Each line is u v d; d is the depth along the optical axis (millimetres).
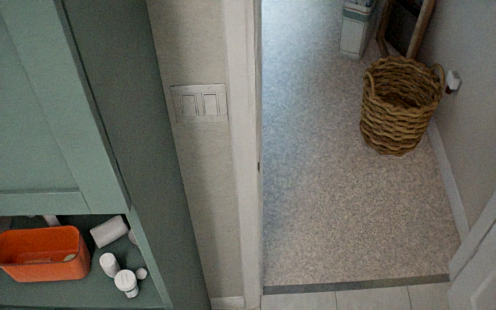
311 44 2971
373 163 2415
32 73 505
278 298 2014
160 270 930
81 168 636
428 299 1975
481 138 1927
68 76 511
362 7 2562
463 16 2011
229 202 1406
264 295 2025
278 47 2961
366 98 2278
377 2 2692
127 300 1069
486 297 1588
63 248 1138
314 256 2125
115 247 1151
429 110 2152
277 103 2679
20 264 1016
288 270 2090
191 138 1189
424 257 2095
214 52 987
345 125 2570
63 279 1092
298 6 3214
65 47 481
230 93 1055
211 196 1381
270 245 2166
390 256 2107
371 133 2385
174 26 933
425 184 2328
